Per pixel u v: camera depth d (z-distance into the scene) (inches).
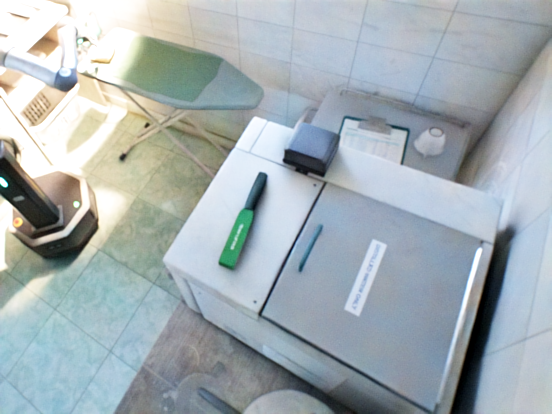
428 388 26.29
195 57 76.68
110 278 90.06
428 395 26.08
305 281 31.75
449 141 56.21
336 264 32.01
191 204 96.69
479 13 48.12
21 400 79.18
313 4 59.54
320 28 61.97
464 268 29.93
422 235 31.92
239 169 39.43
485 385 25.69
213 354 45.06
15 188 75.88
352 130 60.36
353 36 59.84
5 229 103.77
